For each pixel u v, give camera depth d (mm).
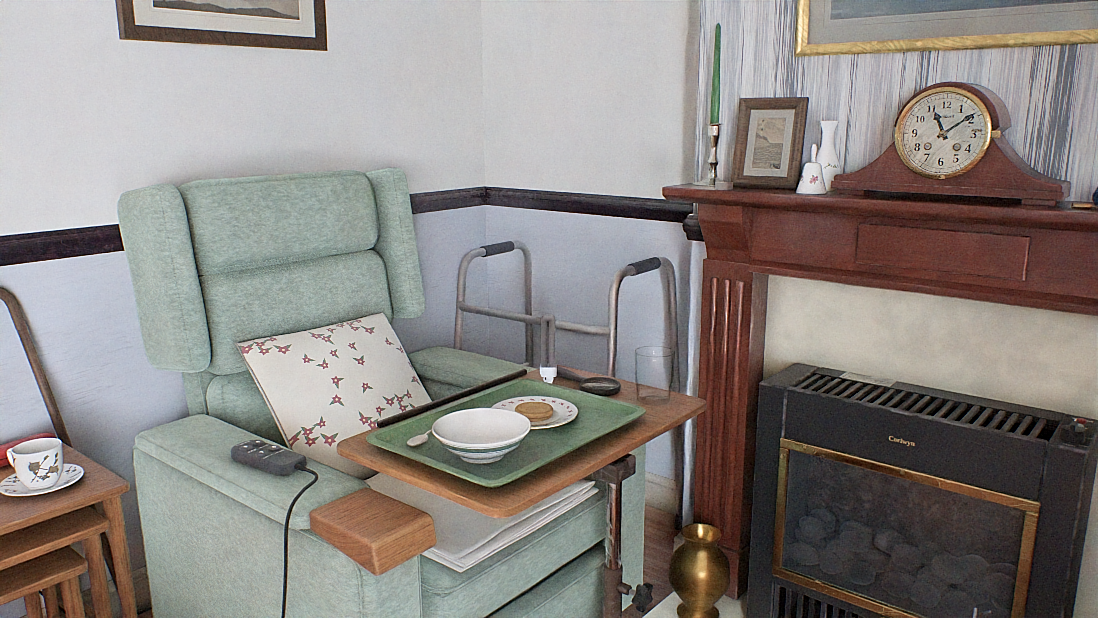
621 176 2553
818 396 1748
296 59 2280
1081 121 1548
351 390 1763
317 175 1936
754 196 1773
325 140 2389
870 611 1763
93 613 1870
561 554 1615
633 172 2523
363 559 1237
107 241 1948
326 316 1929
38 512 1537
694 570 1948
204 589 1590
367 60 2461
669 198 1919
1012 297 1578
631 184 2535
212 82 2106
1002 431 1543
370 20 2449
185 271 1638
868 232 1730
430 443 1407
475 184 2883
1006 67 1609
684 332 2513
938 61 1682
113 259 1981
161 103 2015
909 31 1700
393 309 2127
